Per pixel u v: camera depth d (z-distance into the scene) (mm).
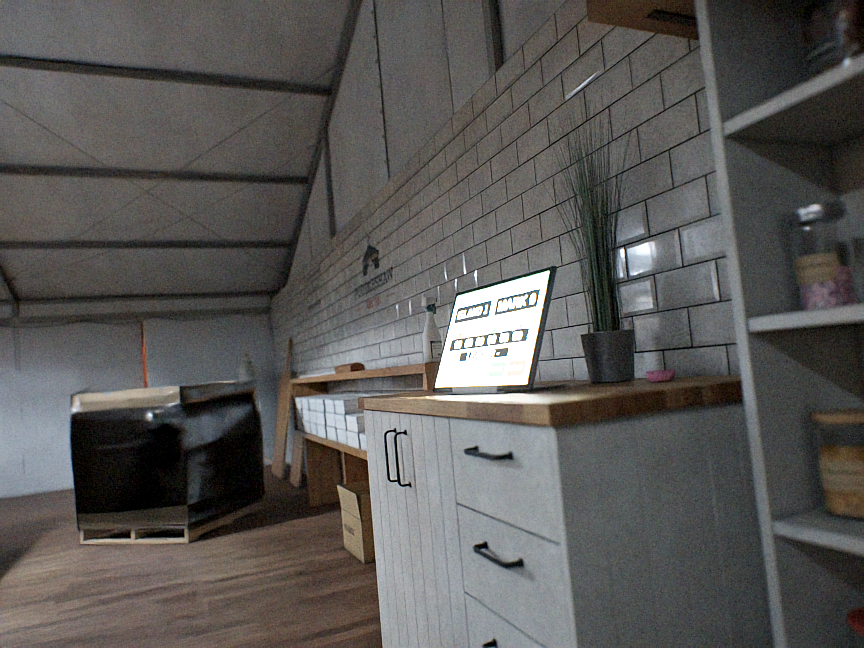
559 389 1424
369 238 3855
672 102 1505
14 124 4718
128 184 5617
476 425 1288
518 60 2138
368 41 4189
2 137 4815
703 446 1140
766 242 1048
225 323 7830
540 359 2120
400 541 1796
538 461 1071
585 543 1021
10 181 5270
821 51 979
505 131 2246
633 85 1626
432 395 1721
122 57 4386
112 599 3015
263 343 7991
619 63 1671
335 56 4781
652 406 1088
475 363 1594
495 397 1327
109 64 4418
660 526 1083
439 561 1523
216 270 7293
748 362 1009
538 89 2039
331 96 5060
